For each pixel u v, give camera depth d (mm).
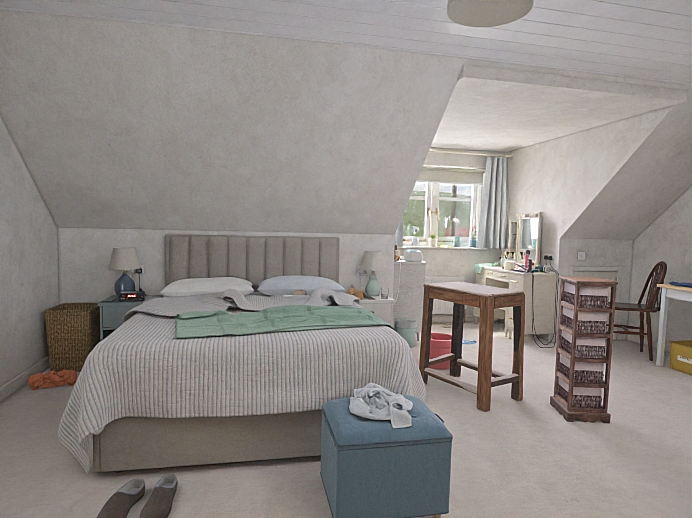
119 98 2952
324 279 3881
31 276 3400
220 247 4069
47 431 2565
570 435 2683
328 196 3936
